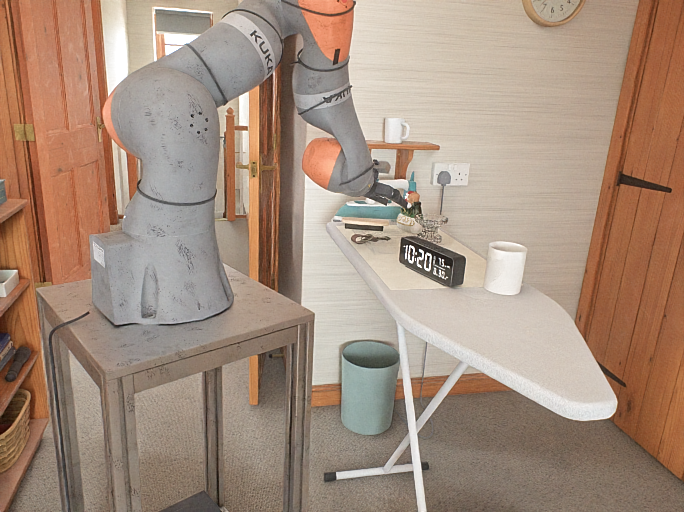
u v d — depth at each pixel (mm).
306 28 1134
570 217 2343
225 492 1821
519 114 2149
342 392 2180
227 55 1019
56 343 1160
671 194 1990
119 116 941
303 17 1119
